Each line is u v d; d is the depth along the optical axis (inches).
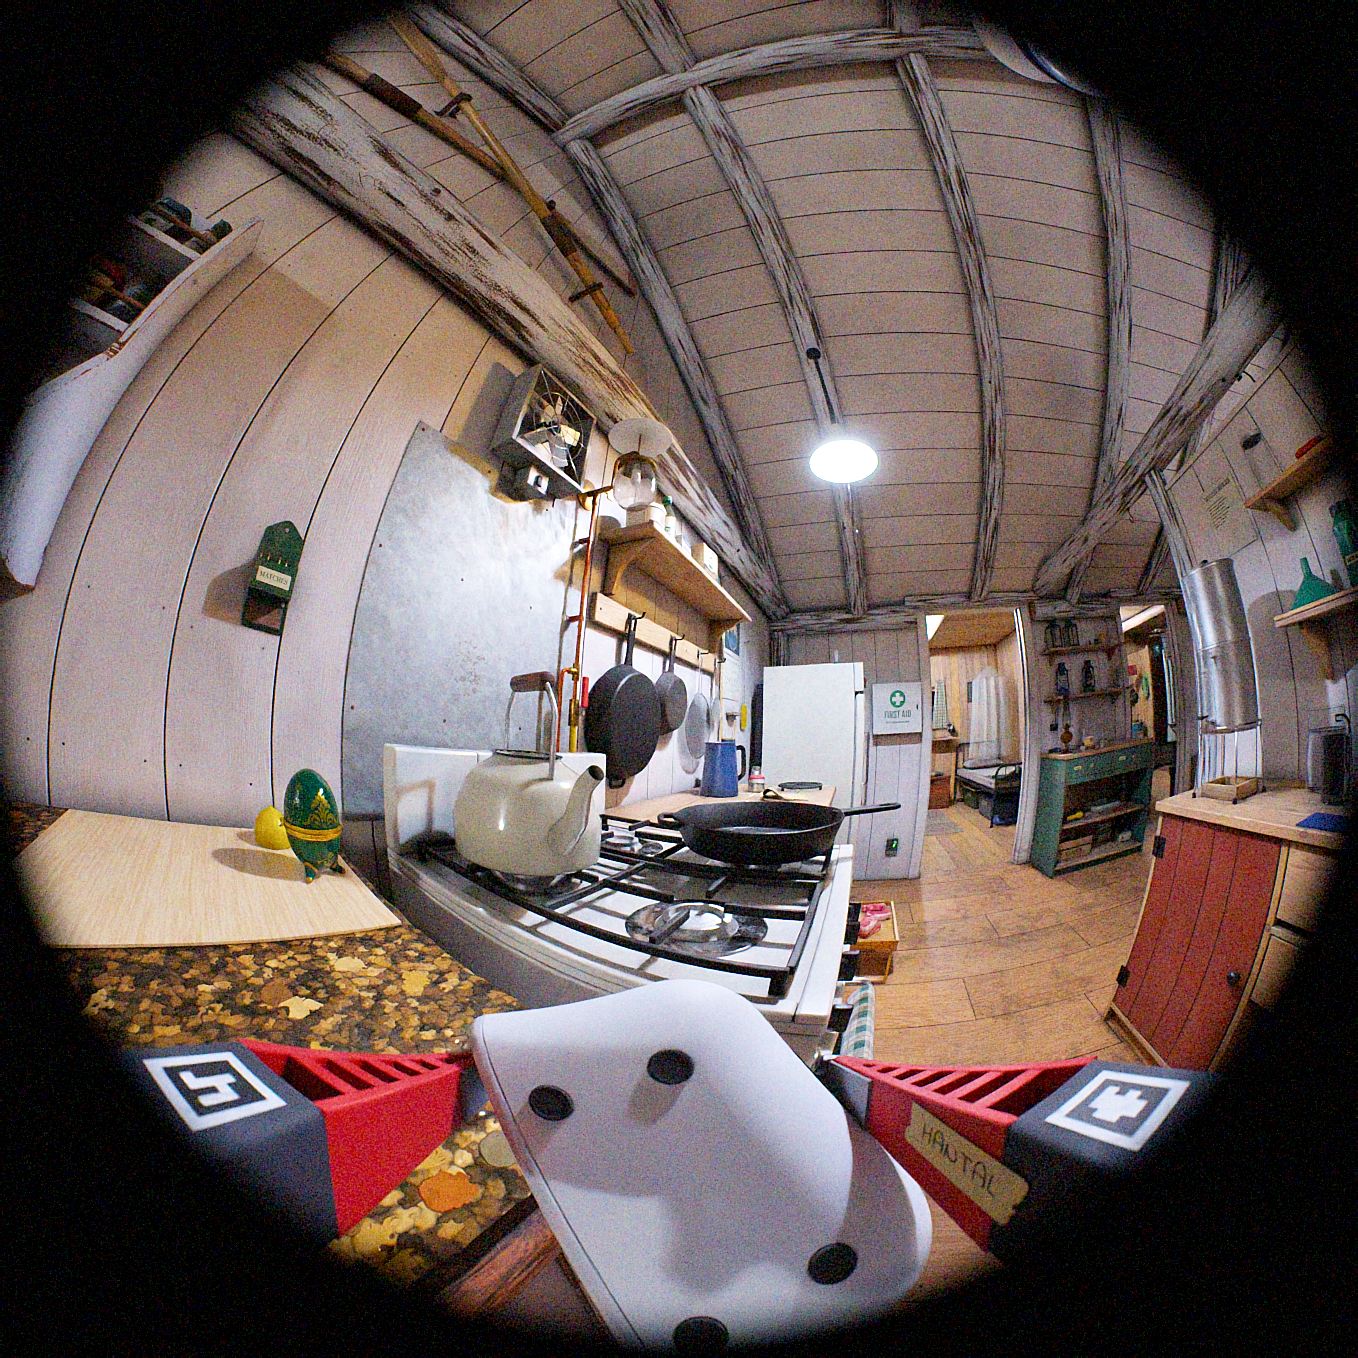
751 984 9.05
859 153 20.23
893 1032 28.18
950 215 23.11
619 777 41.00
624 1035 2.10
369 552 18.76
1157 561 47.07
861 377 60.73
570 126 19.75
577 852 16.18
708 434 76.31
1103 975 15.42
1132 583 60.44
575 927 11.40
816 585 108.41
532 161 21.05
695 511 59.76
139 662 4.67
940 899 67.91
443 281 17.98
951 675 199.28
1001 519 72.03
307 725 14.46
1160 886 11.12
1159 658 106.84
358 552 18.00
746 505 88.30
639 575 49.66
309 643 15.00
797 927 12.99
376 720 18.92
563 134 21.26
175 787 5.79
